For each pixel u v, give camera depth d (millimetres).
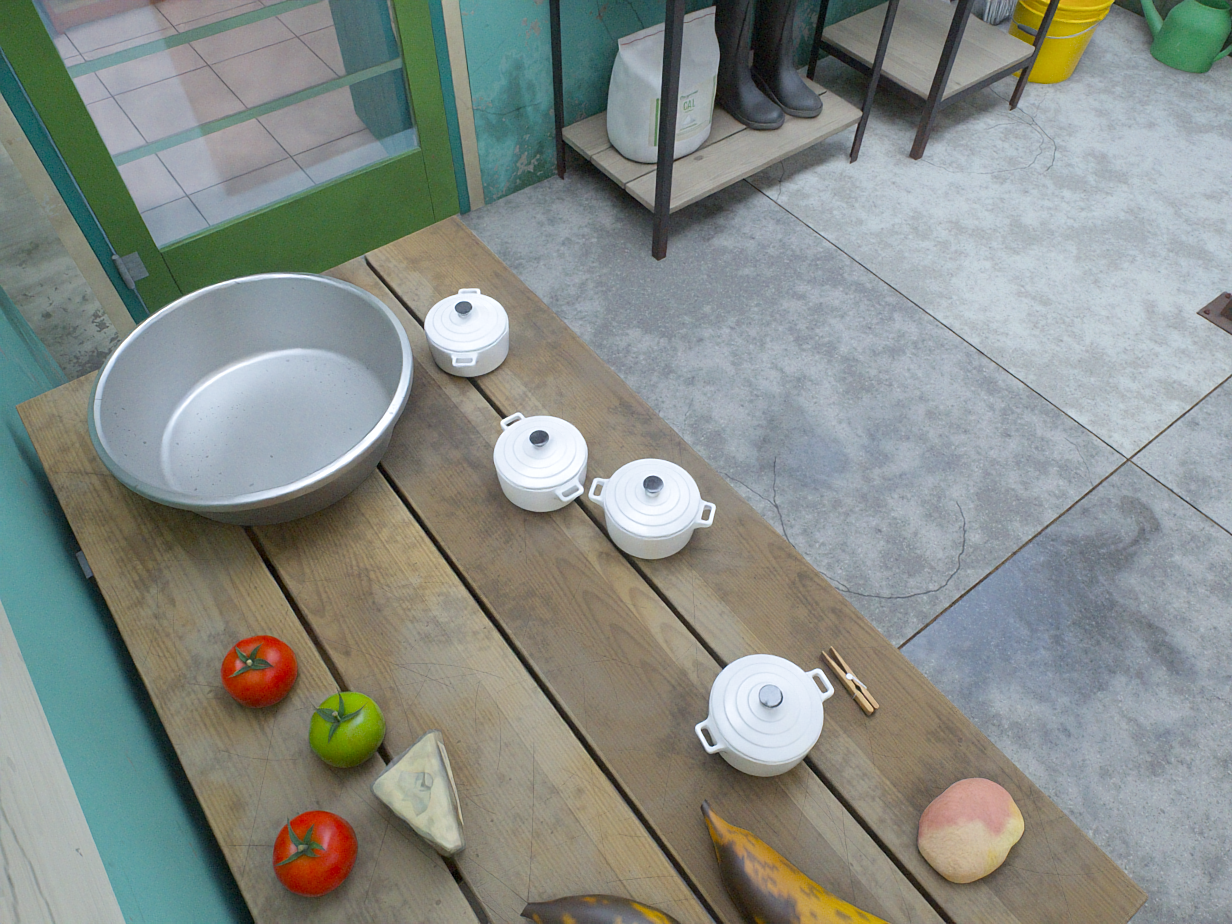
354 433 1034
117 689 829
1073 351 2271
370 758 810
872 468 2038
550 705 843
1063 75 3019
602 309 2343
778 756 761
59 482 991
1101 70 3094
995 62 2729
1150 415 2145
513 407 1065
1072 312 2358
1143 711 1697
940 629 1796
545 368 1104
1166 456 2070
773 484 2008
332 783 796
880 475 2027
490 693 849
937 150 2794
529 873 753
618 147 2466
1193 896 1502
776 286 2405
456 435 1038
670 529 899
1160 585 1863
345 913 733
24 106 1714
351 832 743
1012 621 1808
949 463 2050
